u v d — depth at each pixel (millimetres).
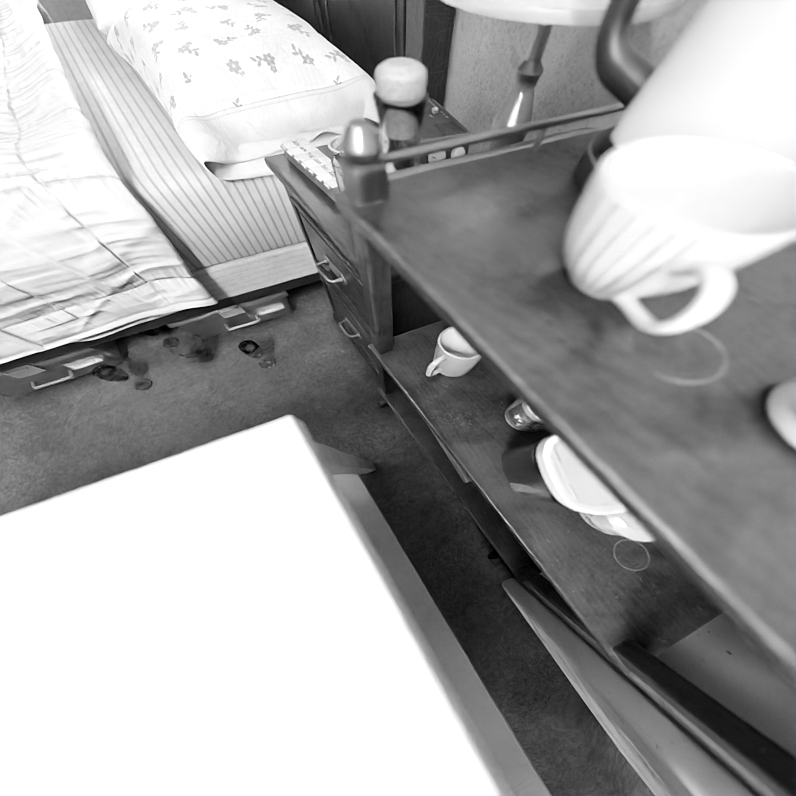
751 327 186
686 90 173
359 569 157
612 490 150
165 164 574
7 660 140
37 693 135
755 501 140
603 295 185
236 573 156
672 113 182
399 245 216
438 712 133
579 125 421
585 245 156
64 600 150
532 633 720
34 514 168
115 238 567
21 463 890
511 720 653
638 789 609
